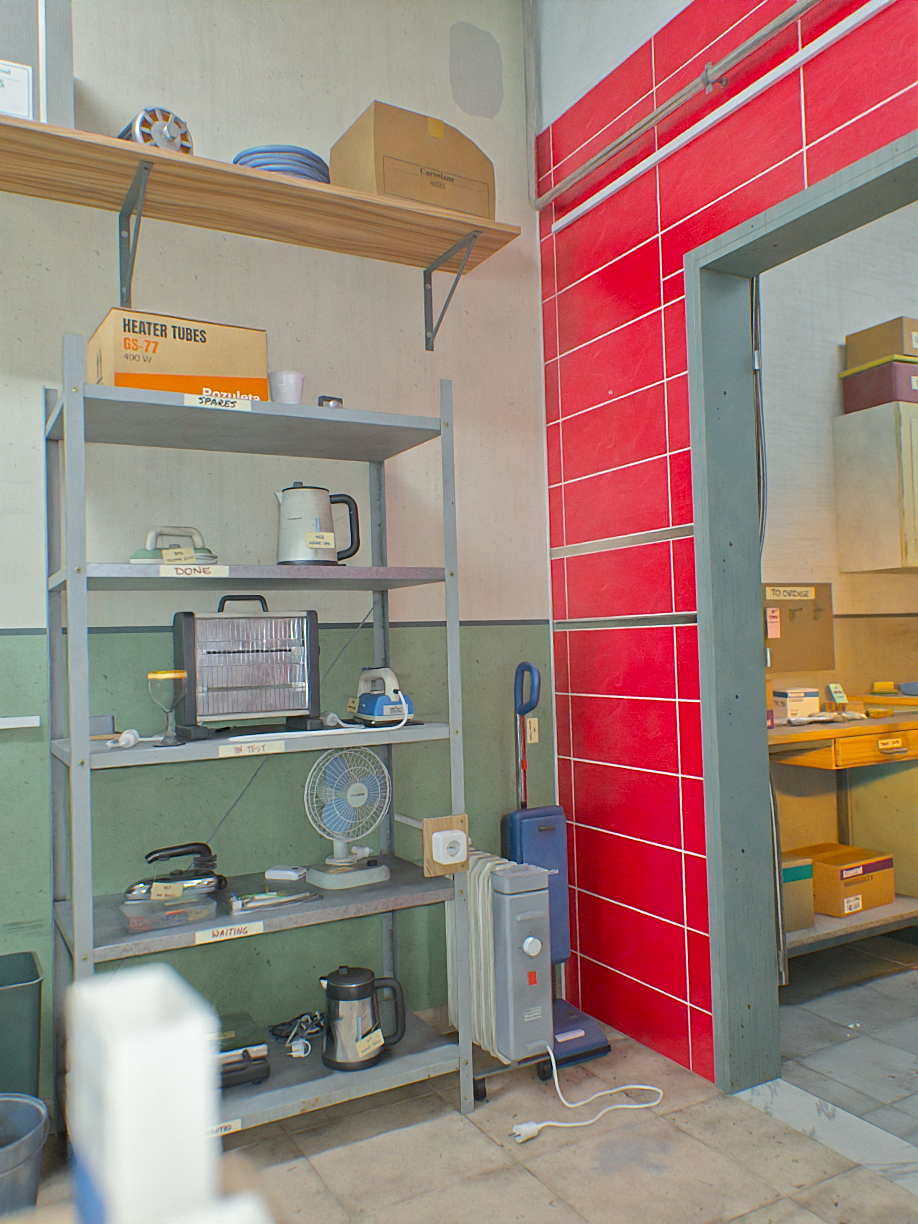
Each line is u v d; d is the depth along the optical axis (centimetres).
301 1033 248.9
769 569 360.6
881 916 317.4
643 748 272.0
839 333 385.3
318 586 253.8
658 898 267.1
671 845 262.0
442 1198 201.3
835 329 384.3
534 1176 209.0
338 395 279.0
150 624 250.6
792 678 364.0
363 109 286.9
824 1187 201.1
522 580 307.1
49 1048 234.7
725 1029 244.0
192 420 224.4
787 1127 225.9
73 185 234.1
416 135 257.1
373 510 282.0
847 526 375.0
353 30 286.5
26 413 238.3
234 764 259.7
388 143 252.4
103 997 63.5
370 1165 214.9
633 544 274.9
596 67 287.6
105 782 243.6
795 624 363.8
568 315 301.7
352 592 278.5
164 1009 64.6
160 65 258.2
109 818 243.7
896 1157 211.7
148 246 254.6
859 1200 196.1
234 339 226.4
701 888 252.0
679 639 258.3
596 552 290.3
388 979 238.5
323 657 273.3
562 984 307.0
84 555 199.6
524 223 313.4
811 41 217.6
